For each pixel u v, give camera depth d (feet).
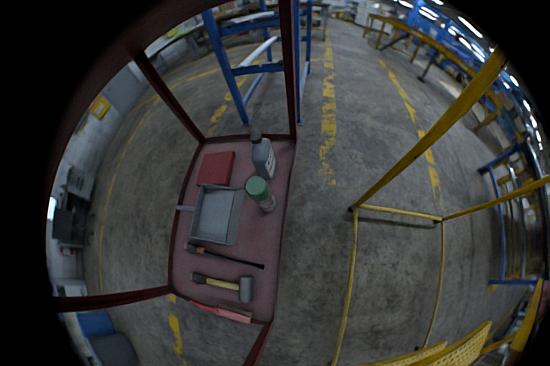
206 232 1.922
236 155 2.185
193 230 1.849
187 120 1.640
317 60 3.757
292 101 1.479
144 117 3.529
